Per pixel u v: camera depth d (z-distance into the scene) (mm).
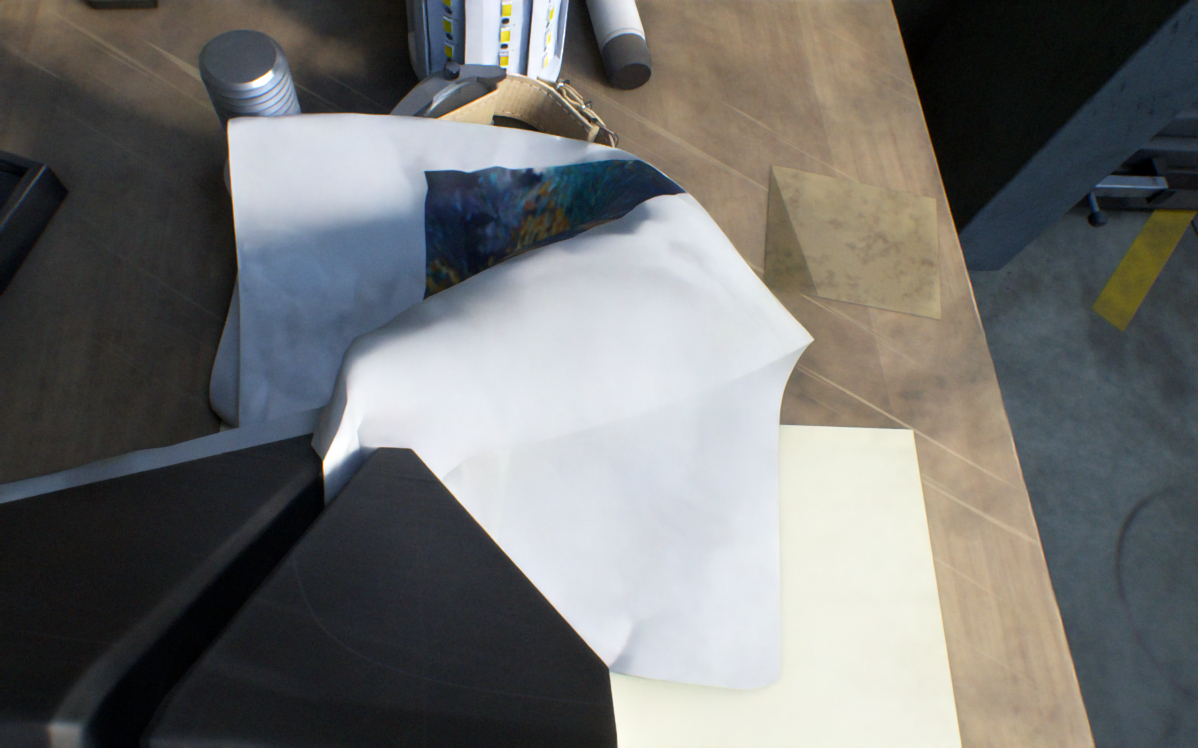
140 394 228
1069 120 877
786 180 288
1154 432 1245
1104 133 901
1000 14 984
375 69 281
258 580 74
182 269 244
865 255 281
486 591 66
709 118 294
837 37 319
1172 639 1123
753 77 305
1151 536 1177
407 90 280
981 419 264
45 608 53
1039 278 1322
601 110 289
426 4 251
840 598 235
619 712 215
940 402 265
